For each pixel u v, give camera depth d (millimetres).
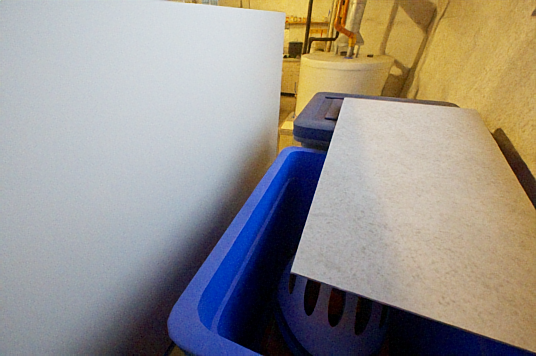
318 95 682
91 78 271
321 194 334
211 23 440
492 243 262
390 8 1309
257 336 520
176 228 516
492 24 626
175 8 354
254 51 636
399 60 1444
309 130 494
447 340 312
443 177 344
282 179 489
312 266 255
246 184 865
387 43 1413
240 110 654
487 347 259
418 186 334
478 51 663
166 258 511
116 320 418
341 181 351
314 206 318
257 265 419
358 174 360
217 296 282
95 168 305
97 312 372
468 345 278
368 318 283
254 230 373
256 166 917
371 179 350
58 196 272
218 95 529
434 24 1185
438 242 267
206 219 640
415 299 224
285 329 324
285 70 5829
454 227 280
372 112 504
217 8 445
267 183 400
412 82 1315
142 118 352
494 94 534
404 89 1469
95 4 254
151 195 415
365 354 281
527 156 396
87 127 281
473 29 732
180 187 489
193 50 415
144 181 391
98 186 316
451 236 271
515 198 307
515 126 443
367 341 277
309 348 286
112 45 283
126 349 467
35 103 229
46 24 221
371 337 279
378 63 1029
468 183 332
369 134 441
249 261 367
